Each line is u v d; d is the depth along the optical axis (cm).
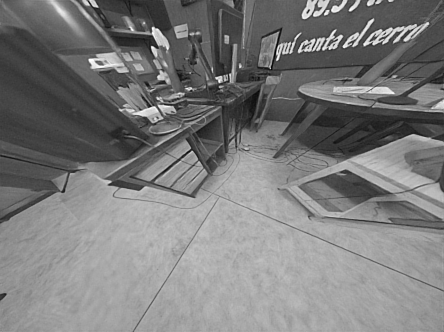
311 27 88.0
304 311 45.6
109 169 26.4
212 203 83.7
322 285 50.3
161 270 58.3
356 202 56.1
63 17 15.0
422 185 26.7
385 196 56.7
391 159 33.9
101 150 23.3
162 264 60.0
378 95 50.2
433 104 37.5
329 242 61.7
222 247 63.5
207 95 69.7
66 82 18.1
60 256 66.4
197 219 76.0
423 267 51.9
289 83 127.9
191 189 79.8
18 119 15.0
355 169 35.3
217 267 57.4
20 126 16.3
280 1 83.3
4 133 17.8
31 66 14.8
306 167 102.7
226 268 56.9
